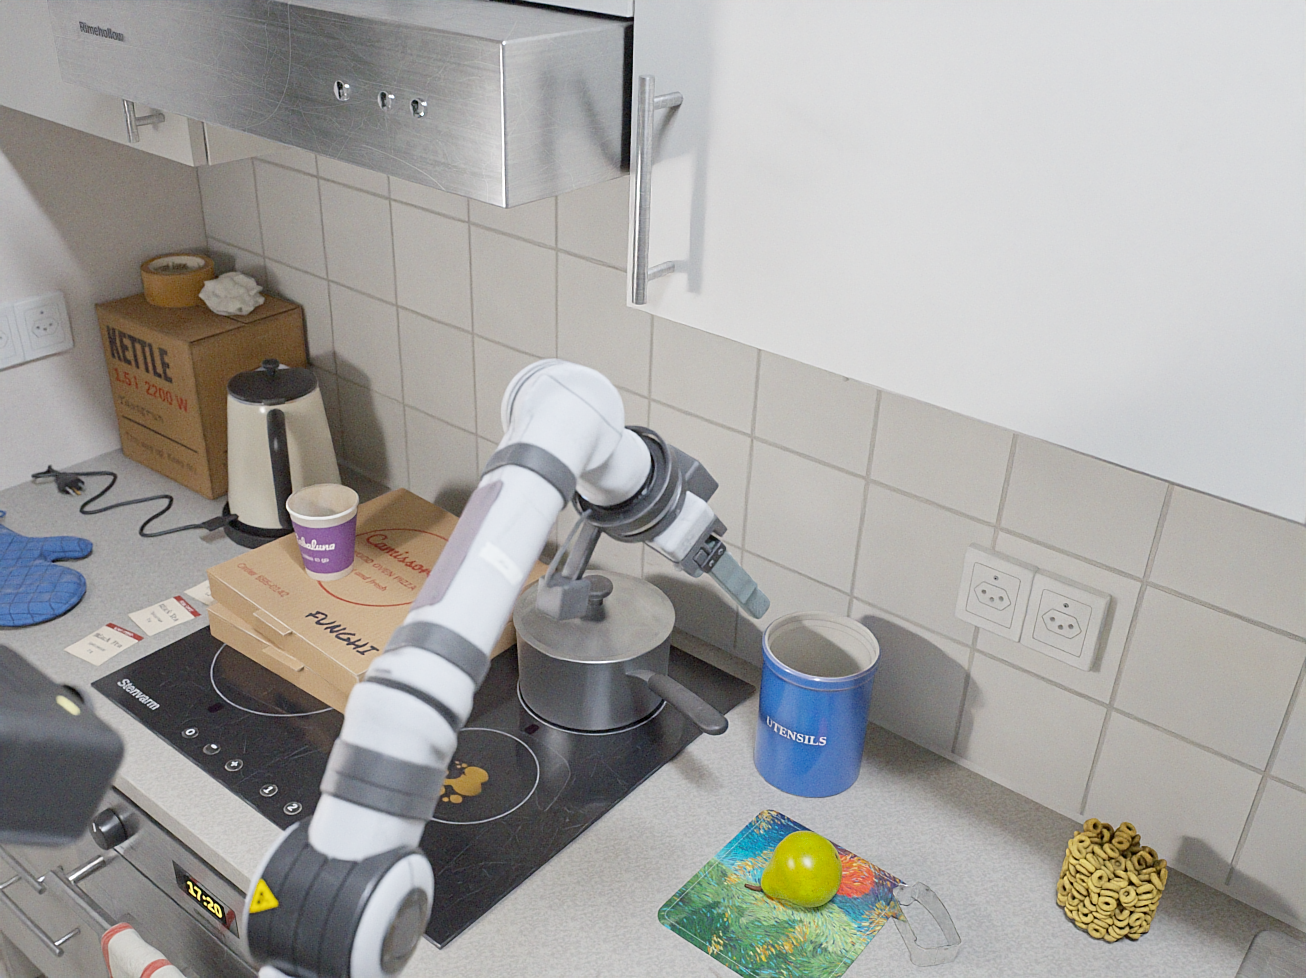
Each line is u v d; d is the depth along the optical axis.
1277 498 0.743
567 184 0.918
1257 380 0.726
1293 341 0.705
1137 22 0.696
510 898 1.190
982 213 0.794
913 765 1.380
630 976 1.116
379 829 0.565
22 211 1.722
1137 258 0.743
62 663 1.479
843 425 1.321
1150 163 0.719
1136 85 0.708
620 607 1.409
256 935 0.554
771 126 0.868
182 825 1.260
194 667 1.472
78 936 1.784
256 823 1.263
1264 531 1.082
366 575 1.515
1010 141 0.766
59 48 1.171
